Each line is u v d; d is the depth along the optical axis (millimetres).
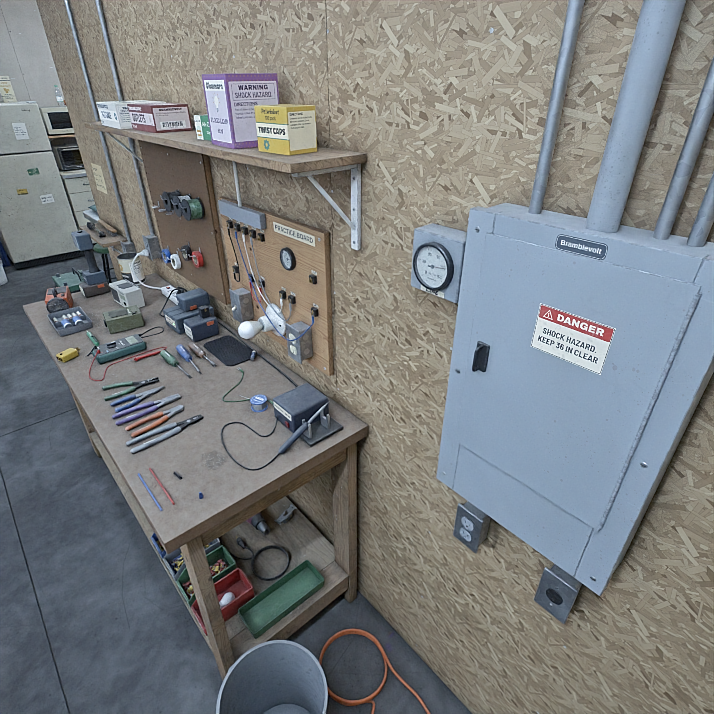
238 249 1571
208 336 1821
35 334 3787
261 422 1376
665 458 632
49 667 1633
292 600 1644
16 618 1784
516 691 1260
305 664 1366
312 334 1390
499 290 735
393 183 961
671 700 880
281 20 1048
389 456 1337
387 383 1221
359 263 1136
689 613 789
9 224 4828
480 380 833
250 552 1816
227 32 1221
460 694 1508
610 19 587
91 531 2124
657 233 596
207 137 1227
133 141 2031
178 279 2214
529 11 655
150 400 1477
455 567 1277
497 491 905
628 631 900
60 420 2822
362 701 1511
